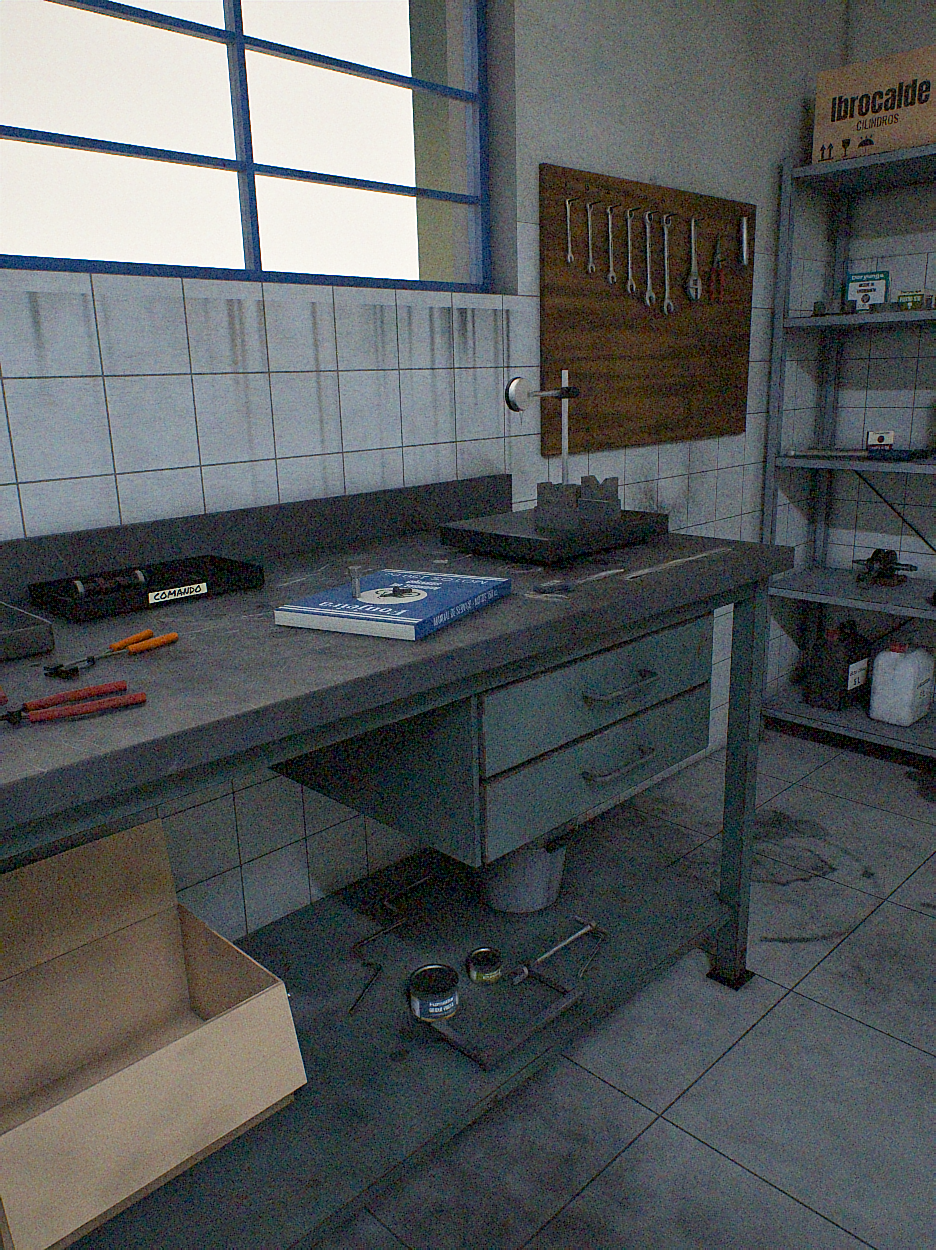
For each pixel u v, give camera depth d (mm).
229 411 1622
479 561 1614
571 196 2103
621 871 1994
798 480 3120
